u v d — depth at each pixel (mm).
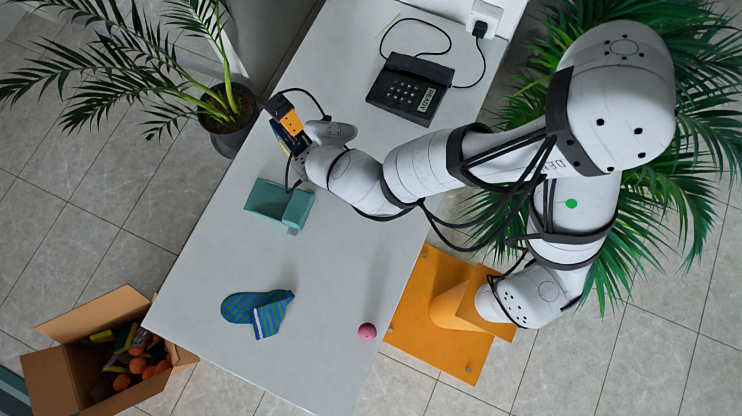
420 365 1669
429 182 459
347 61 1183
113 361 1541
